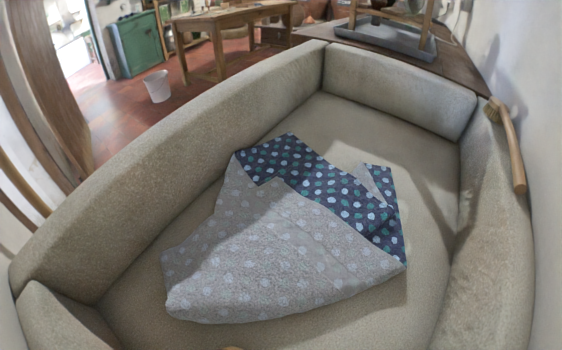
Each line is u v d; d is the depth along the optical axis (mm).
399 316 225
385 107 519
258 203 341
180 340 207
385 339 207
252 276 241
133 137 1670
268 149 436
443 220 320
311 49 486
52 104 867
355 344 207
